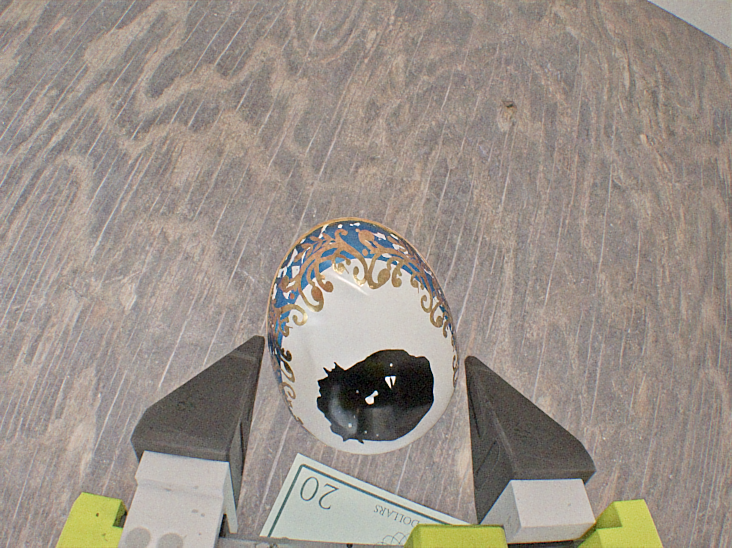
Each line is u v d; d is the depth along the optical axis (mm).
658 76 372
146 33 311
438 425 259
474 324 279
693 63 389
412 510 242
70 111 285
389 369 143
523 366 276
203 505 106
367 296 139
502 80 339
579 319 290
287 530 231
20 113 280
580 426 269
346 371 142
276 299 152
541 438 130
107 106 290
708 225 330
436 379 154
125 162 280
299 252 147
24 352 238
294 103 308
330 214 288
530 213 307
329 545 116
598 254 306
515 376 273
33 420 228
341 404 147
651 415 277
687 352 294
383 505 241
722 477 270
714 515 262
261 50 318
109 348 247
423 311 148
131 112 291
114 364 245
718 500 265
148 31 312
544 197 313
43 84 289
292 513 234
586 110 343
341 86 317
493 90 334
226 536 113
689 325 301
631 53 375
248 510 233
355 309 139
